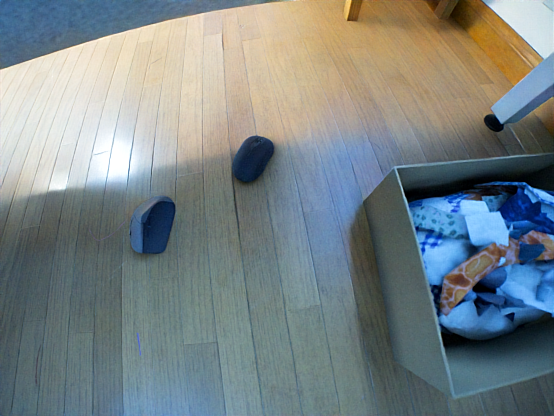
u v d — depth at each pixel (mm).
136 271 370
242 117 478
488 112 462
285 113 476
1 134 528
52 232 405
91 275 369
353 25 601
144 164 450
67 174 456
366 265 355
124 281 364
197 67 555
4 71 655
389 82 504
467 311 239
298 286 350
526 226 216
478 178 338
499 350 242
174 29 642
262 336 325
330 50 555
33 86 598
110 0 168
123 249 385
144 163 451
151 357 317
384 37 575
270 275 359
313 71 525
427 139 438
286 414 281
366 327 320
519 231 218
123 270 371
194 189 422
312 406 283
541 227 246
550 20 387
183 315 341
